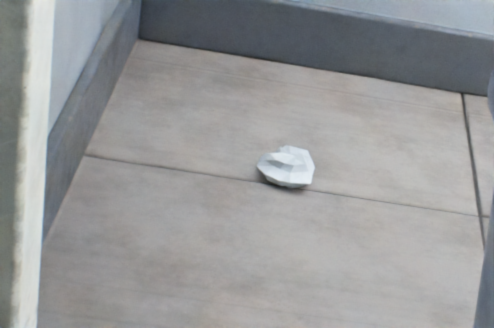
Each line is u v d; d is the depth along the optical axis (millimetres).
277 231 930
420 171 1063
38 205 441
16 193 411
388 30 1188
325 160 1046
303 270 891
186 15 1174
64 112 892
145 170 971
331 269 899
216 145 1031
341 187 1010
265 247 907
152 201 933
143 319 803
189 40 1188
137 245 877
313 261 904
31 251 442
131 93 1085
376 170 1048
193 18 1176
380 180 1034
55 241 861
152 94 1091
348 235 946
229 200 956
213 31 1184
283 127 1085
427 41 1195
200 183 970
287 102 1131
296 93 1151
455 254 952
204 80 1137
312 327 832
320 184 1008
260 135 1063
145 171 970
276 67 1194
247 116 1090
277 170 982
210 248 892
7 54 384
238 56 1199
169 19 1176
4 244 421
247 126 1073
